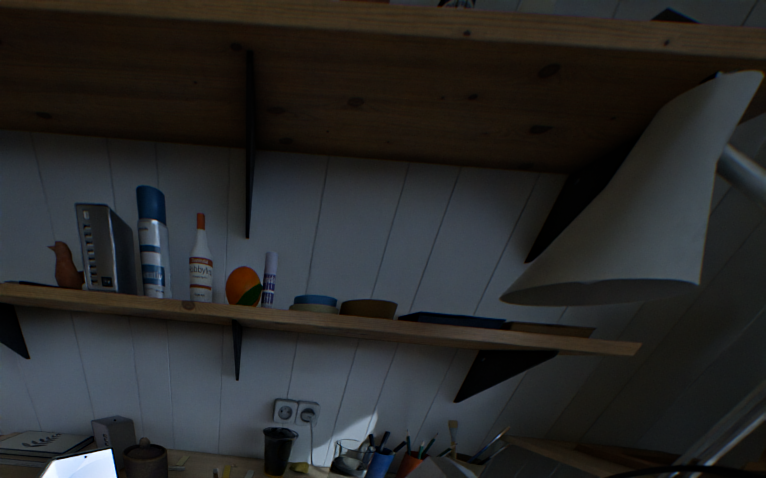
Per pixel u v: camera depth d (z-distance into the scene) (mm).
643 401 630
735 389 603
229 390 694
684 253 206
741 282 509
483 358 585
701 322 545
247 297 461
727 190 451
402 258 530
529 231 496
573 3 373
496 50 289
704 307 532
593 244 228
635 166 219
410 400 671
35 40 324
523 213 484
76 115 431
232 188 497
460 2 305
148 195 423
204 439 774
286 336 618
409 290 556
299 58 315
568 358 597
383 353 621
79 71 358
